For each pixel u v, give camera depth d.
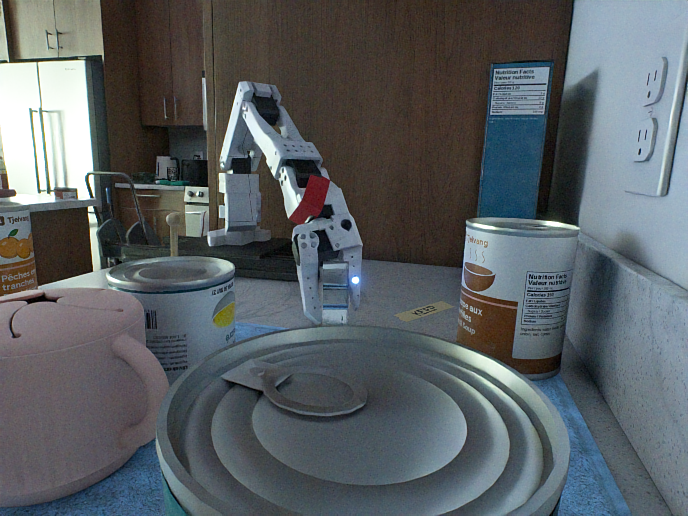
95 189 3.113
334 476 0.068
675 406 0.216
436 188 0.737
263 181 0.824
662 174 0.283
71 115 3.050
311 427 0.080
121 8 3.158
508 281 0.324
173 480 0.062
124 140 3.290
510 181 0.509
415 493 0.065
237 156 0.626
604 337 0.329
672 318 0.227
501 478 0.069
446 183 0.731
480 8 0.670
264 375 0.097
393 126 0.739
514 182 0.508
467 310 0.356
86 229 1.865
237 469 0.069
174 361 0.283
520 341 0.329
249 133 0.622
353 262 0.446
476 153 0.710
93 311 0.208
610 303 0.322
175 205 3.150
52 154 3.158
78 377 0.191
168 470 0.064
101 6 2.992
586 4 0.559
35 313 0.198
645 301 0.262
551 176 0.696
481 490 0.067
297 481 0.066
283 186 0.473
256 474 0.068
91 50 3.113
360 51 0.732
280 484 0.066
